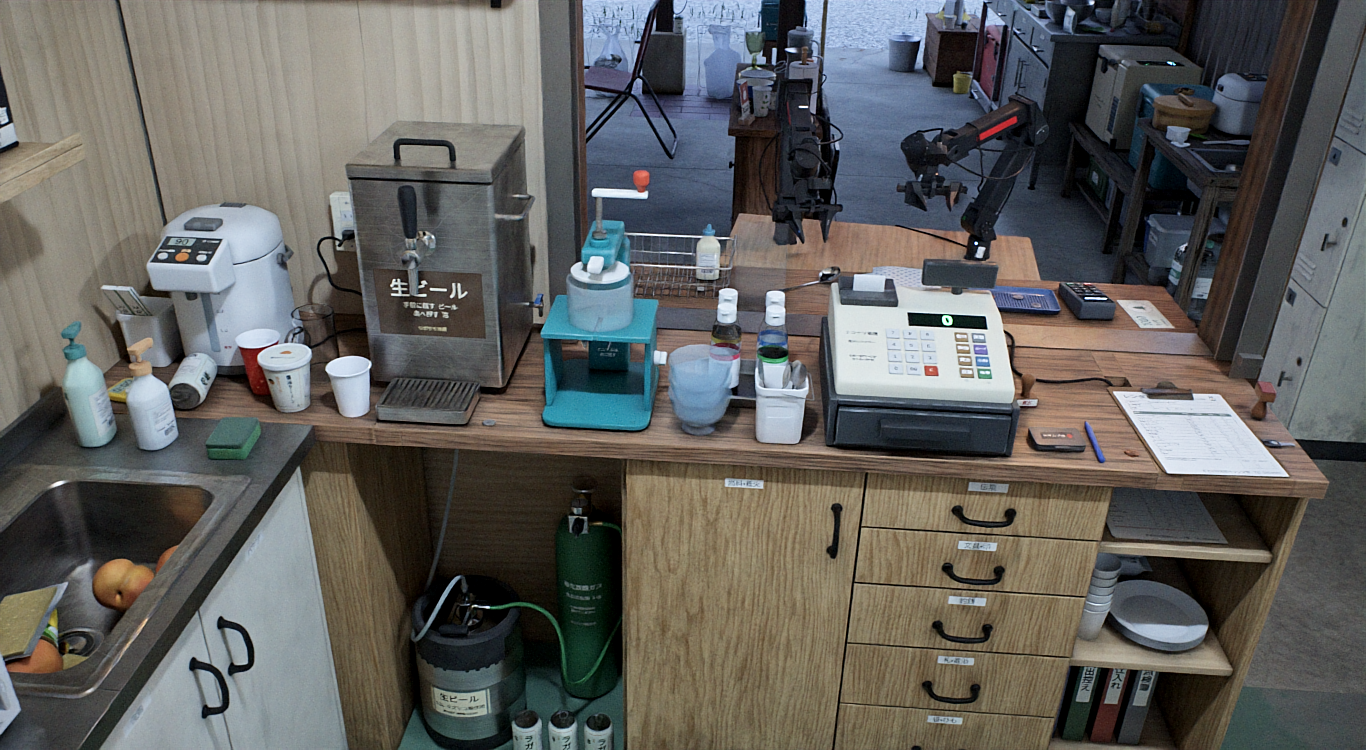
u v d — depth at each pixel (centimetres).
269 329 209.6
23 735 133.9
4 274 186.3
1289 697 270.8
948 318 203.1
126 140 220.4
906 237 307.3
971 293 212.5
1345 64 193.5
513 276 211.5
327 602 225.8
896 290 213.0
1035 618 211.5
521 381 216.5
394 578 240.8
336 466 209.4
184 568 162.5
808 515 204.1
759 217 319.3
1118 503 218.2
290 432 197.7
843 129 723.6
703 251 257.8
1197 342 237.8
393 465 235.8
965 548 204.9
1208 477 191.5
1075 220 575.7
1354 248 333.3
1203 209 402.8
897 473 195.9
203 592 161.6
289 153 226.8
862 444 194.6
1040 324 244.4
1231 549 206.1
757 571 211.2
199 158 228.8
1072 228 564.8
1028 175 643.0
